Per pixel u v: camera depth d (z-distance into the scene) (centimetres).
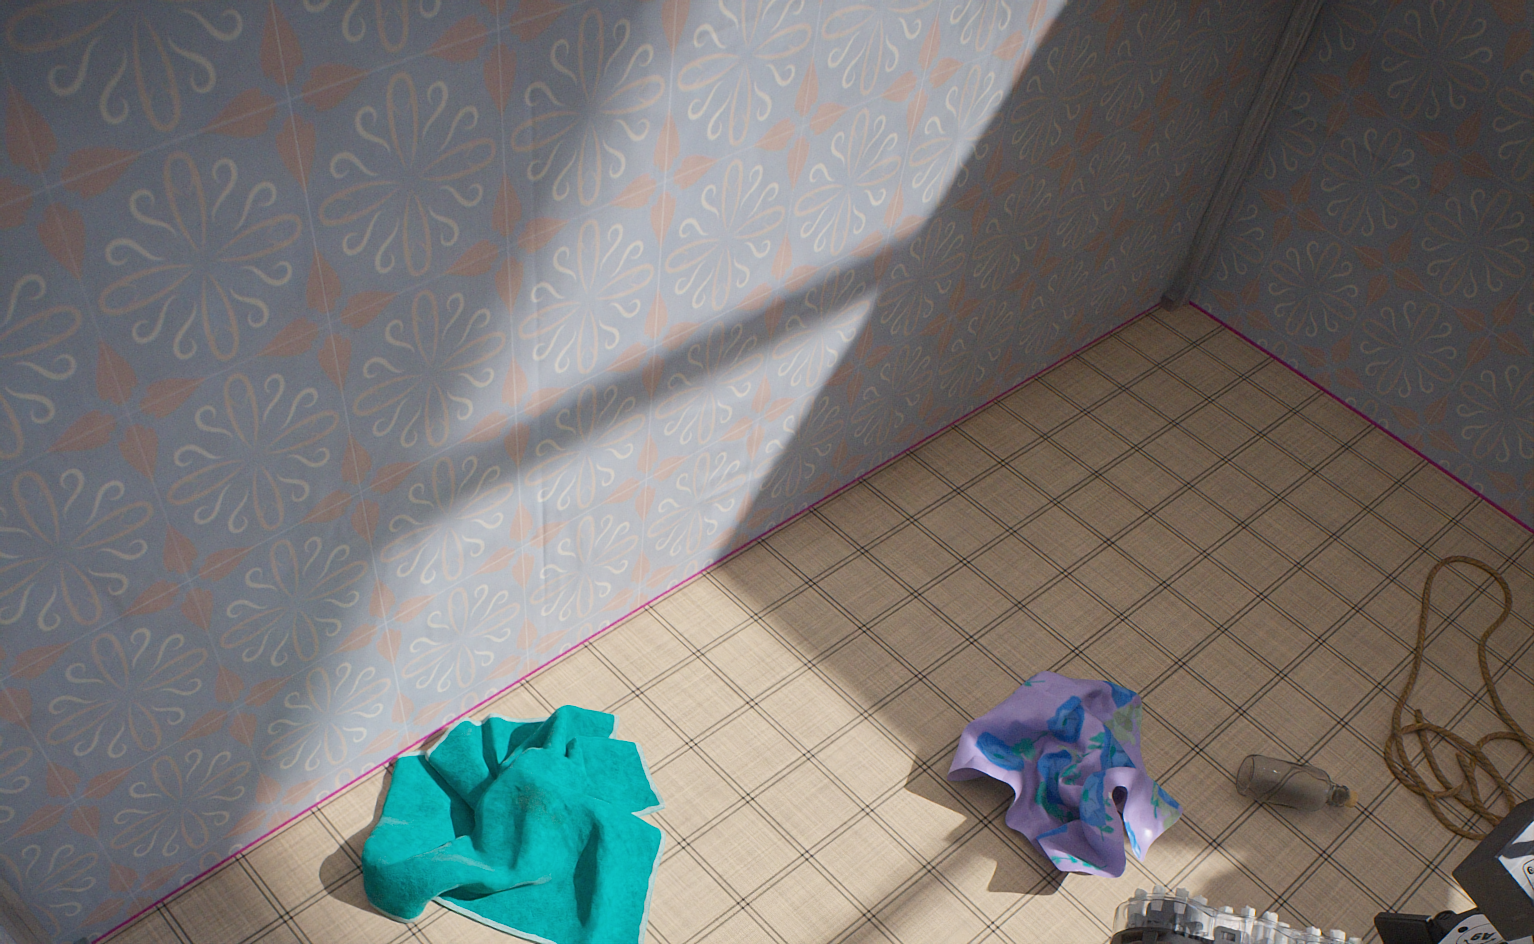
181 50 52.4
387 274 68.6
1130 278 133.4
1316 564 122.4
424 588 90.5
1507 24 103.7
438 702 101.9
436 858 93.8
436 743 102.2
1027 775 105.3
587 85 68.3
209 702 83.4
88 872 86.8
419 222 67.5
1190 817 105.1
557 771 97.6
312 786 98.1
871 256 98.4
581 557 101.2
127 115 52.8
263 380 68.0
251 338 65.6
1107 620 116.3
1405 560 123.7
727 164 80.3
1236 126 124.7
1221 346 140.3
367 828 99.6
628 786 102.6
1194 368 137.7
